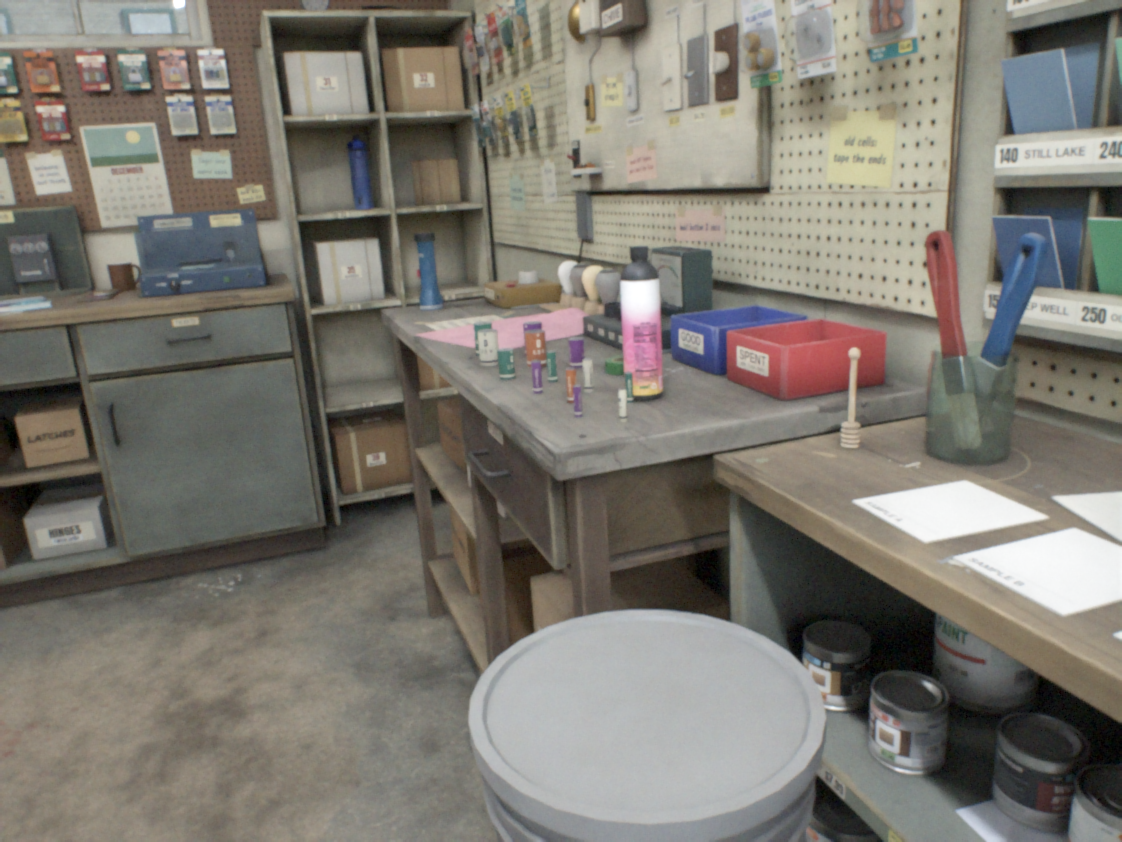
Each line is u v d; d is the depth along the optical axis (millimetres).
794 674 784
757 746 693
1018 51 902
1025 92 871
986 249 1037
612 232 2060
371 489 3247
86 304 2627
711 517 1173
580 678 802
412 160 3301
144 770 1877
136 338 2589
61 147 2903
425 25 3018
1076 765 734
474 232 3258
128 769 1884
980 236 1043
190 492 2753
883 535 711
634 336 1154
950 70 1028
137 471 2682
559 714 750
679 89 1604
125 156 2971
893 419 1145
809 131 1298
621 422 1084
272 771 1847
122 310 2550
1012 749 754
